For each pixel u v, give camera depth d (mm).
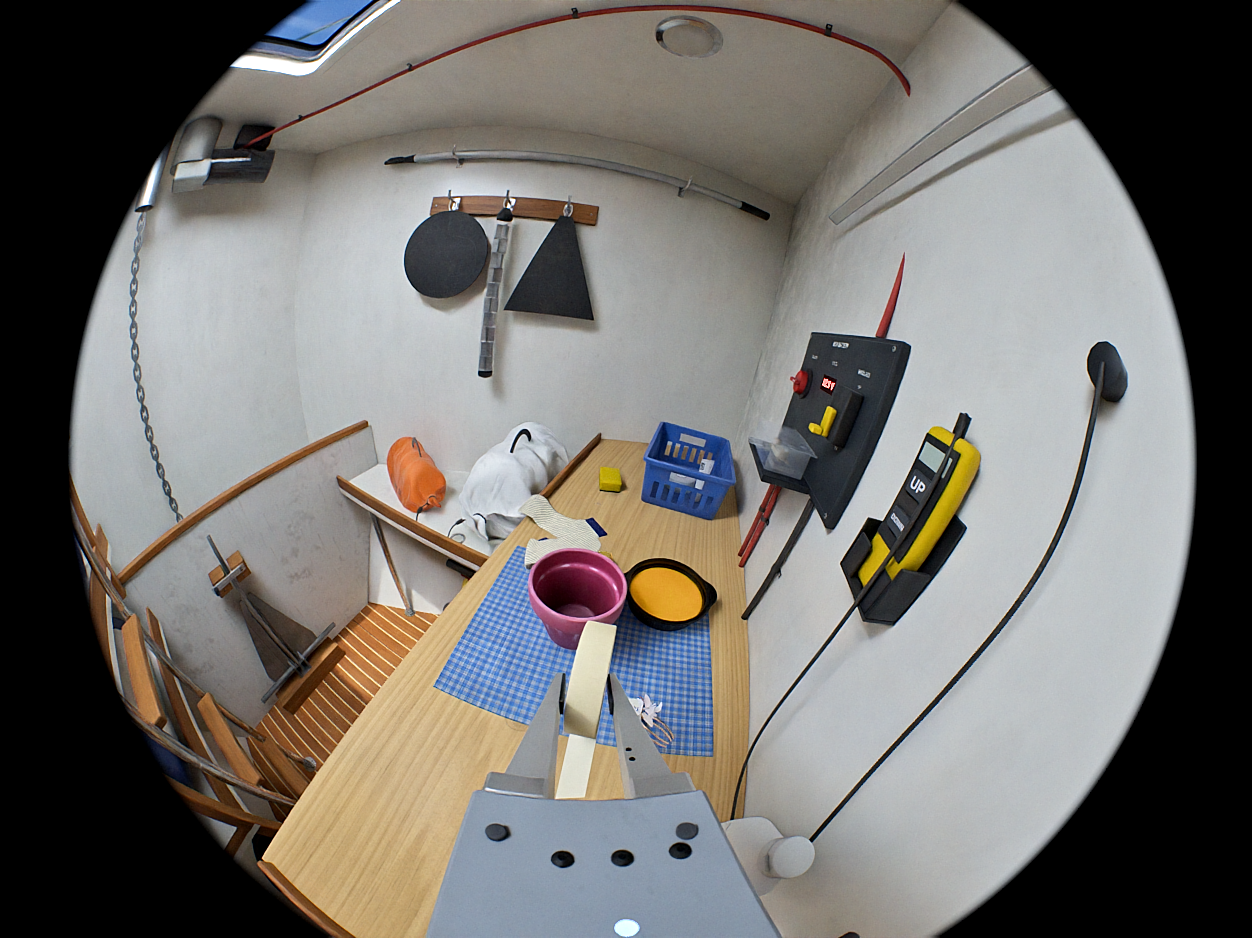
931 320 216
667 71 332
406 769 200
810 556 409
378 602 1093
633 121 576
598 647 165
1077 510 50
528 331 984
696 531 802
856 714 184
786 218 910
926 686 128
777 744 270
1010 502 109
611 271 939
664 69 327
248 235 322
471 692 335
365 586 1053
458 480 1113
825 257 555
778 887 87
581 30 206
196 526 275
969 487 154
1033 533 84
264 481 538
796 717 268
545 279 867
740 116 451
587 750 169
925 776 76
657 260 944
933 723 101
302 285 648
